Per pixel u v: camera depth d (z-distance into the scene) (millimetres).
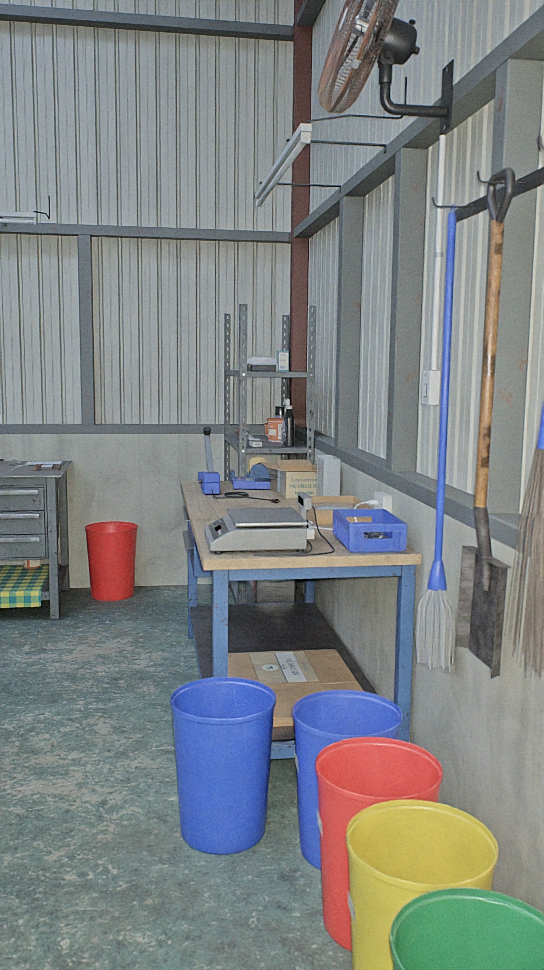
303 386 5325
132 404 5423
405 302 3073
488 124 2479
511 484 2280
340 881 2080
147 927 2181
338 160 4421
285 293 5471
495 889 2246
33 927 2176
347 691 2636
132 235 5170
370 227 3787
